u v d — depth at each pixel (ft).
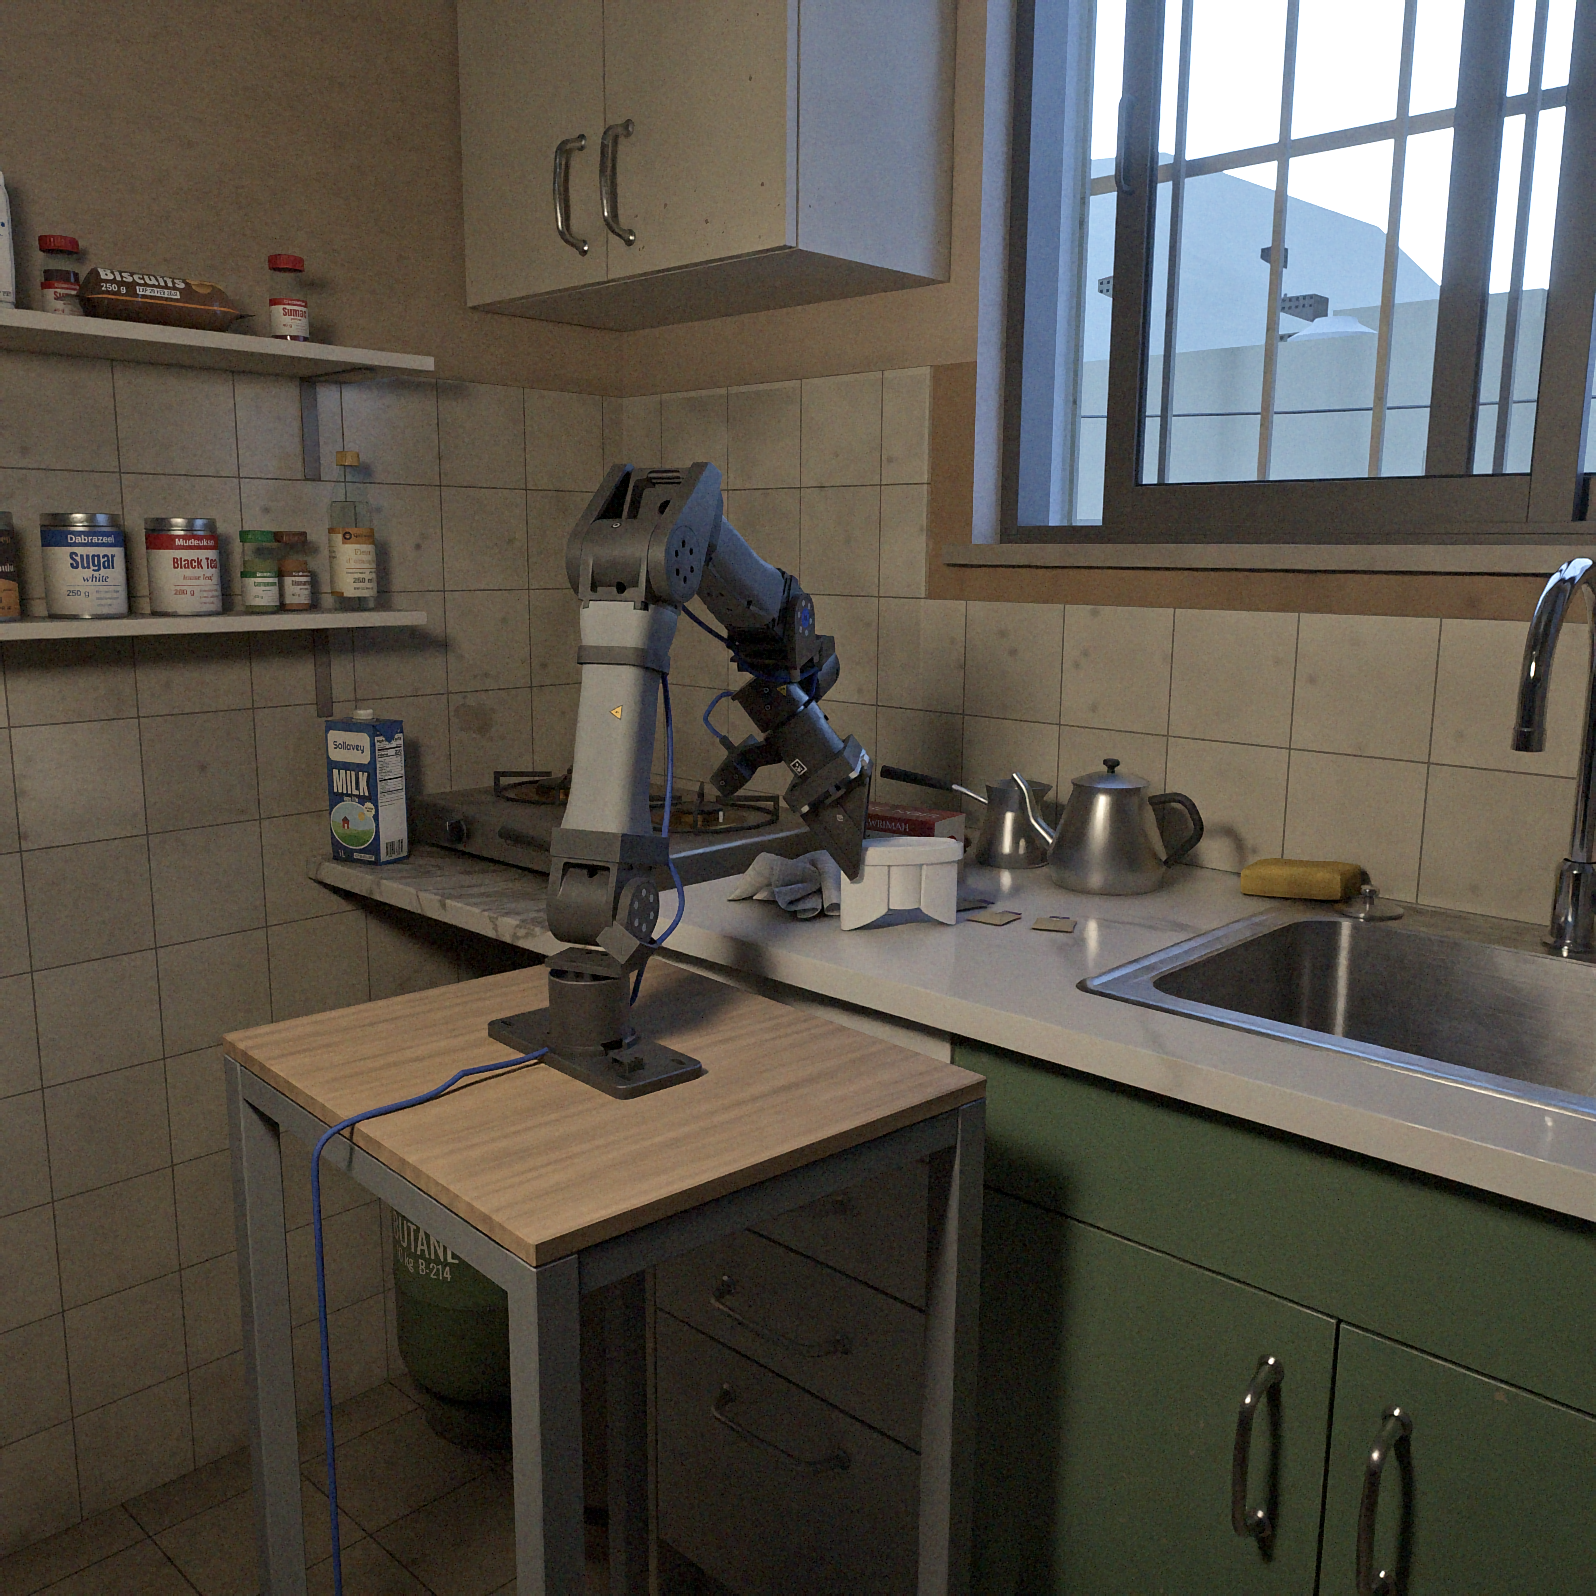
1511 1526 3.124
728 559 3.875
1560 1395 3.018
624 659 3.466
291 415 6.188
